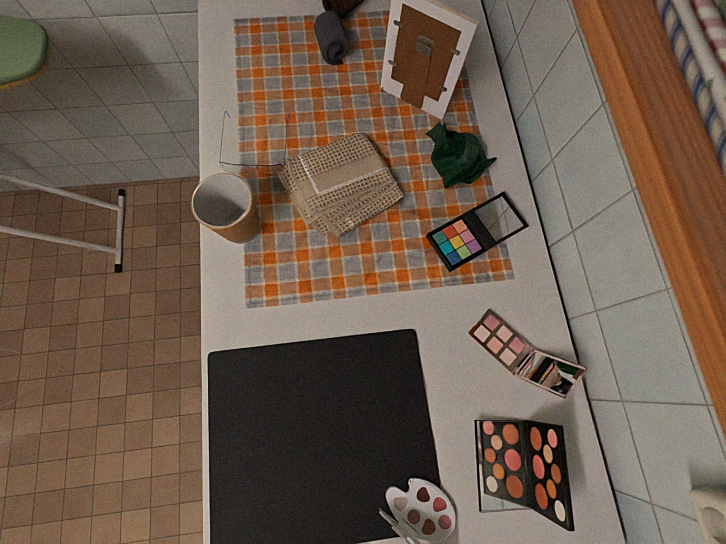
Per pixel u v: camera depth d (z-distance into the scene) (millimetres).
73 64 1104
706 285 213
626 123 253
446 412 667
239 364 669
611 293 628
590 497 641
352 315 706
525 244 762
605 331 651
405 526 607
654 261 538
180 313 1546
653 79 252
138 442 1411
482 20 916
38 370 1462
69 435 1406
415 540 587
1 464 1370
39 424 1411
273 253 730
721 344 206
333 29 812
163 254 1610
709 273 215
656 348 550
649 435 580
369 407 660
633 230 570
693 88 244
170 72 1170
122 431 1418
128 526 1337
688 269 220
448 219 767
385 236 751
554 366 648
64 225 1624
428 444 648
